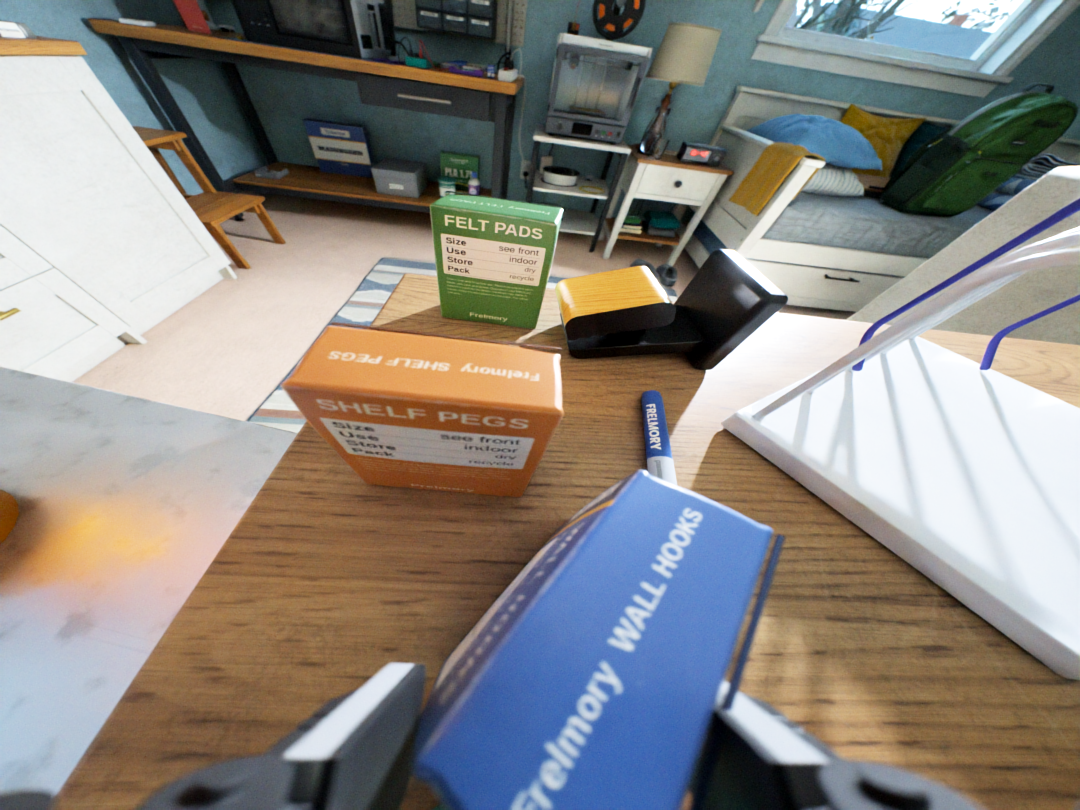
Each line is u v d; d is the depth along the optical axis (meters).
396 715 0.056
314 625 0.122
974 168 1.334
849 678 0.129
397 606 0.129
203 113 1.667
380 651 0.119
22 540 0.197
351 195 1.804
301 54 1.242
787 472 0.191
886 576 0.158
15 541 0.196
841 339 0.312
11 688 0.156
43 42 0.787
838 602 0.148
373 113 1.874
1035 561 0.155
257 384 1.064
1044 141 1.288
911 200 1.469
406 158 2.063
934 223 1.463
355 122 1.913
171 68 1.496
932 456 0.195
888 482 0.178
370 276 1.594
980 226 0.690
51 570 0.188
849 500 0.171
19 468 0.225
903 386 0.242
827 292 1.742
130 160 1.009
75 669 0.162
